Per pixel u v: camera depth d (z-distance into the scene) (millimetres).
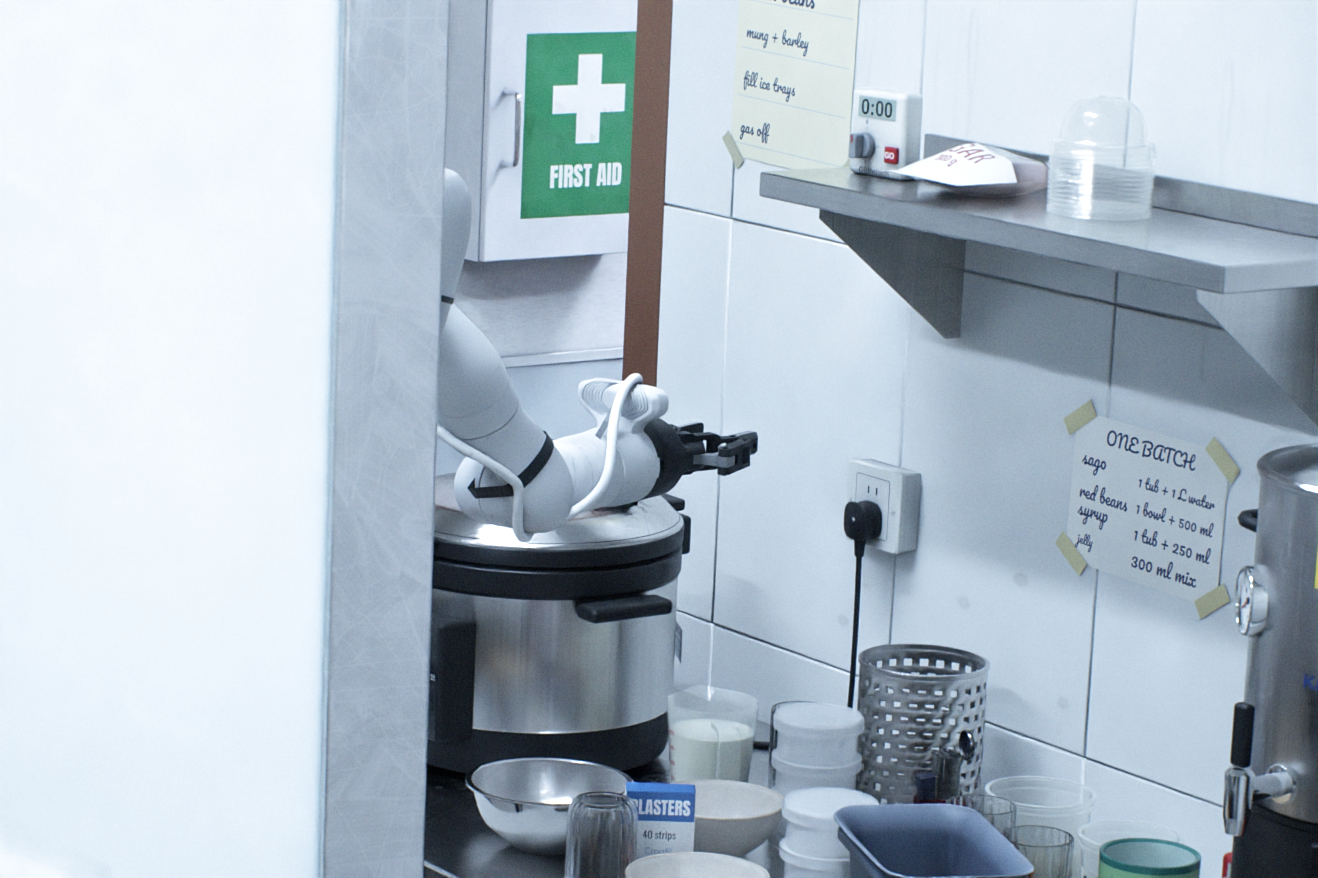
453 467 5520
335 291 1377
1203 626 3598
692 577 4245
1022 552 3796
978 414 3831
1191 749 3626
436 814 3762
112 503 1341
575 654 3830
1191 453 3589
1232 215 3500
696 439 3536
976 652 3866
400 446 1404
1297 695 3033
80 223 1312
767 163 4071
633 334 4295
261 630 1388
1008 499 3806
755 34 4066
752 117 4083
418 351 1400
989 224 3457
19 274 1302
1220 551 3569
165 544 1357
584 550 3807
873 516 3916
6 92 1286
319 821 1419
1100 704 3723
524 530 3329
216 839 1393
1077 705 3750
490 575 3807
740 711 3819
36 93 1293
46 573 1330
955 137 3823
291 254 1365
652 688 3904
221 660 1380
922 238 3783
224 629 1378
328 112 1363
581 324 5611
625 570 3836
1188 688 3622
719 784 3707
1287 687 3040
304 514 1389
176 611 1365
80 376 1324
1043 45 3706
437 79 1383
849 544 4016
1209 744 3606
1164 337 3606
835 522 4032
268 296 1363
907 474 3900
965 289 3831
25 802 1343
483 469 3331
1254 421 3520
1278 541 3039
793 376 4067
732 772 3714
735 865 3462
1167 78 3573
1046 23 3700
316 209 1368
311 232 1368
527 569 3805
